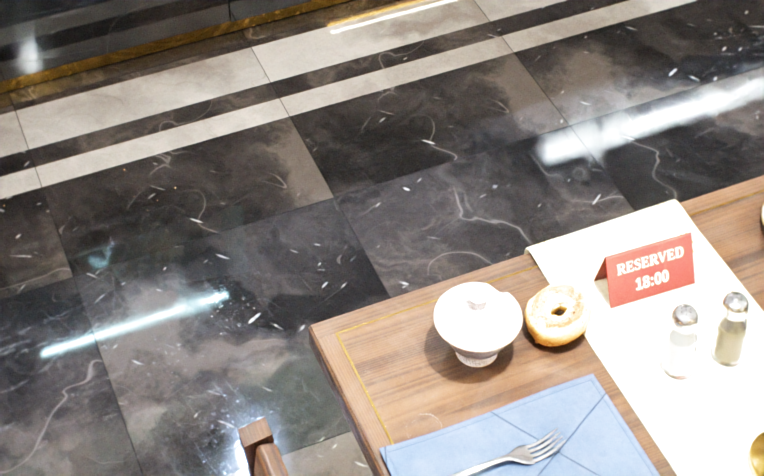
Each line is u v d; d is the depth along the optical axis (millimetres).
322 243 3304
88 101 3667
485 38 3841
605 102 3652
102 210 3386
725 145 3534
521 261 2103
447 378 1949
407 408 1914
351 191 3426
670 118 3607
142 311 3161
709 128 3579
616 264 2022
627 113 3621
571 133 3568
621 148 3528
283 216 3368
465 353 1930
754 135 3560
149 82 3719
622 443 1868
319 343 1995
